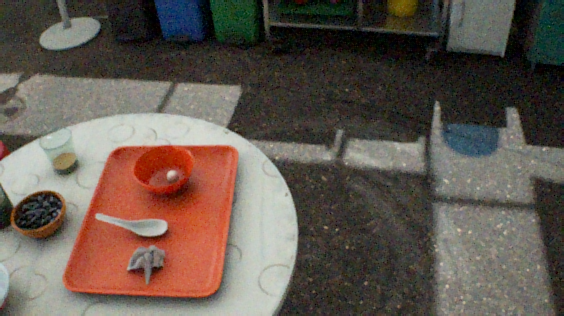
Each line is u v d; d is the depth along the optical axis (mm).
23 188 1171
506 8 2610
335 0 2868
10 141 2503
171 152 1162
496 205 2045
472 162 2233
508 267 1824
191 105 2631
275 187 1137
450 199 2083
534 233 1927
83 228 1042
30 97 2778
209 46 3049
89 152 1252
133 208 1105
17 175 1205
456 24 2732
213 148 1207
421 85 2666
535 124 2401
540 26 2471
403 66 2803
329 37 3059
